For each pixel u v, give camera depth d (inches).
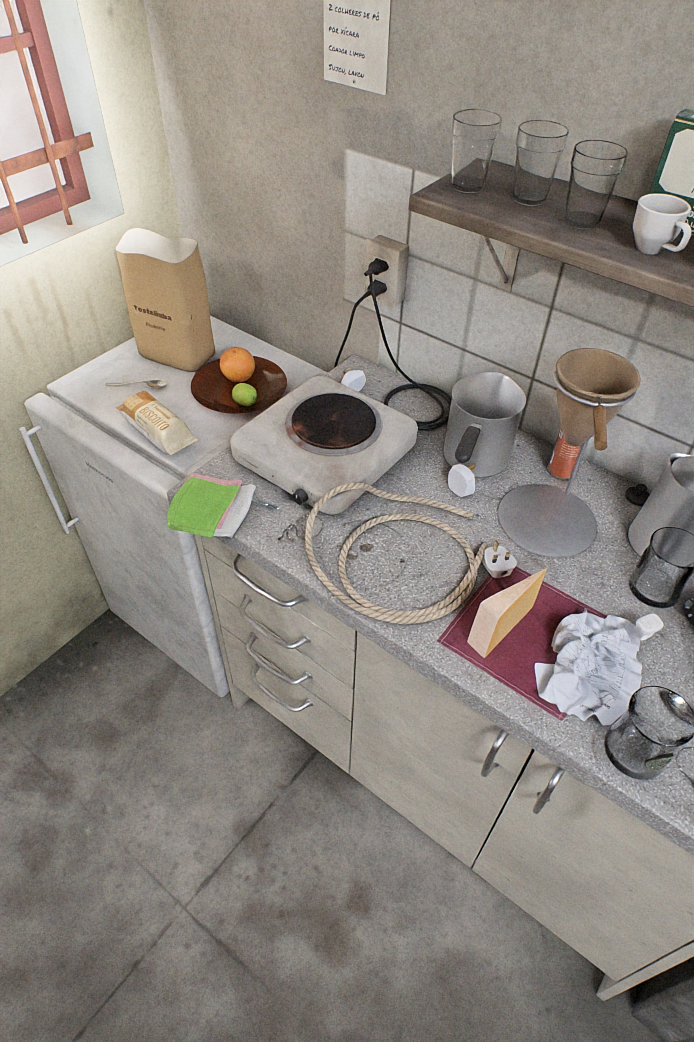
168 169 60.82
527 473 50.13
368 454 47.86
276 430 49.43
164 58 53.99
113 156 56.01
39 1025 55.82
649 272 32.99
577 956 59.69
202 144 56.87
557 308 45.52
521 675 38.84
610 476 50.05
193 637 66.96
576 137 38.61
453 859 64.85
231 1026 55.98
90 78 51.97
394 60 42.55
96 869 63.75
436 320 52.42
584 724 36.96
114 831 66.05
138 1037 55.40
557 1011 57.02
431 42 40.52
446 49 40.22
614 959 51.15
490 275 47.21
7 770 69.86
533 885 52.47
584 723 37.00
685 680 38.86
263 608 53.62
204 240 63.88
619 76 35.60
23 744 71.74
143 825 66.46
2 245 55.00
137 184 59.02
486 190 39.13
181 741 72.24
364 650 46.91
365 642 46.11
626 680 38.16
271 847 65.30
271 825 66.66
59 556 72.53
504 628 39.27
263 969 58.67
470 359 52.58
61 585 74.85
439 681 39.64
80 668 77.86
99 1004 56.83
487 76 39.67
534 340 48.06
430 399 55.83
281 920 61.18
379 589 42.82
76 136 55.00
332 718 58.30
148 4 51.87
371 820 67.13
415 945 60.05
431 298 51.49
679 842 34.03
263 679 63.50
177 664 78.41
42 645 76.95
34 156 53.00
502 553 43.88
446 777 50.78
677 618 41.71
